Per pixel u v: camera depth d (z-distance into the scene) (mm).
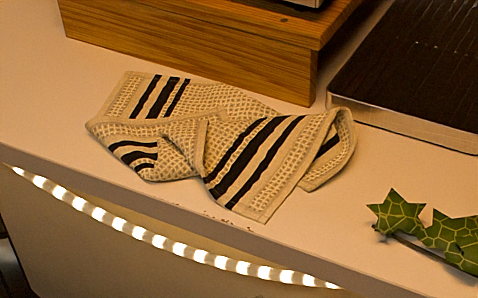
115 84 819
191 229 705
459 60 808
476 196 697
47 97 803
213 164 708
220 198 686
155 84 813
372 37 846
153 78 821
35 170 758
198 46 797
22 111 786
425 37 839
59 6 852
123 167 726
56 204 927
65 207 922
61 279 1065
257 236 665
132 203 719
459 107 783
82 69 838
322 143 727
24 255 1066
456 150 739
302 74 760
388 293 637
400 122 744
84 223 928
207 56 802
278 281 825
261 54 766
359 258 645
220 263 794
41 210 954
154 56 838
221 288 888
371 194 699
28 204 959
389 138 755
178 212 695
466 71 795
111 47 859
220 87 796
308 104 784
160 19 795
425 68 798
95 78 826
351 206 688
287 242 658
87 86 816
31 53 860
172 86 811
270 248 669
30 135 759
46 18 912
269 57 764
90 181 726
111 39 850
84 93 808
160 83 815
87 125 740
